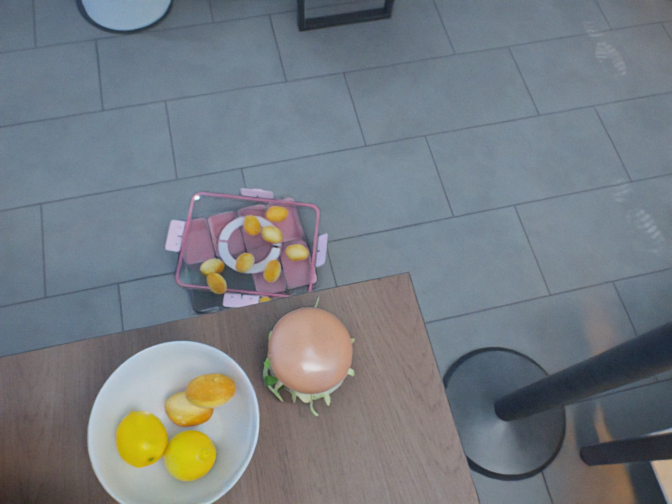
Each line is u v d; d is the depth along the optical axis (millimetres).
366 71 1986
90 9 1945
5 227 1696
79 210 1729
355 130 1887
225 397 722
